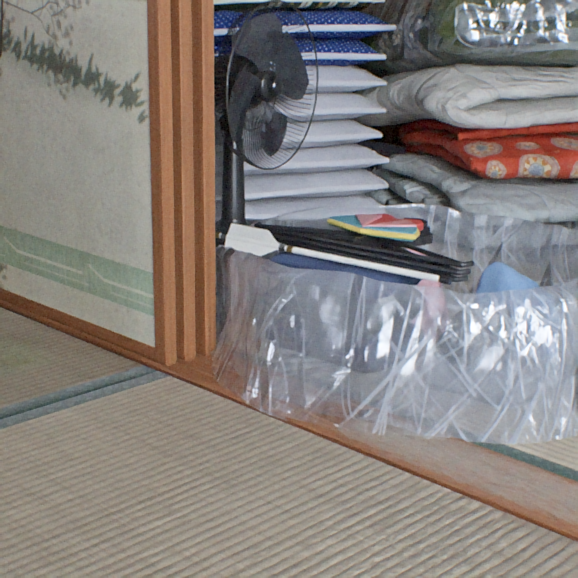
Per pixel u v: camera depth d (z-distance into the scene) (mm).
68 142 1735
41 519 1201
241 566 1112
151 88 1559
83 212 1744
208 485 1286
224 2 2352
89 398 1540
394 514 1223
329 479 1305
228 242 1761
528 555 1140
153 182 1597
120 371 1646
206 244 1654
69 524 1191
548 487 1282
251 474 1315
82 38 1655
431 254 1603
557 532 1190
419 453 1368
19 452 1367
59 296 1843
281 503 1245
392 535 1177
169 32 1536
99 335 1777
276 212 2554
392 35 2570
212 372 1635
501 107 2348
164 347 1657
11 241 1919
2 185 1904
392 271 1584
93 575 1092
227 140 2255
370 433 1426
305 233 1708
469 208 2254
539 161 2303
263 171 2507
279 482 1296
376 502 1250
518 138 2428
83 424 1453
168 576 1092
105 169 1679
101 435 1420
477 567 1116
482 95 2290
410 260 1592
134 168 1626
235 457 1361
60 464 1335
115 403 1525
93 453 1367
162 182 1584
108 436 1417
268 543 1157
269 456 1365
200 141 1613
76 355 1712
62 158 1756
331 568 1110
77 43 1667
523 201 2268
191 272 1655
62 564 1111
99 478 1300
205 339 1696
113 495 1258
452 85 2320
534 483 1292
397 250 1667
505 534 1182
